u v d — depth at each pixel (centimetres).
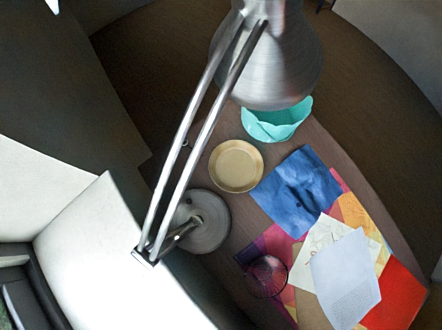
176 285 26.6
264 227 45.3
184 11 186.0
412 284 37.3
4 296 15.5
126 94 147.3
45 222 27.9
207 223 43.6
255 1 8.4
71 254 27.2
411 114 146.9
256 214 46.3
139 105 143.5
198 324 24.6
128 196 40.6
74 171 25.7
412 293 36.3
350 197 47.2
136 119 139.7
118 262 27.4
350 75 156.9
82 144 32.4
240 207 46.8
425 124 144.2
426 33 109.4
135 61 159.5
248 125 47.8
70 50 59.8
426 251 105.4
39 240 27.4
